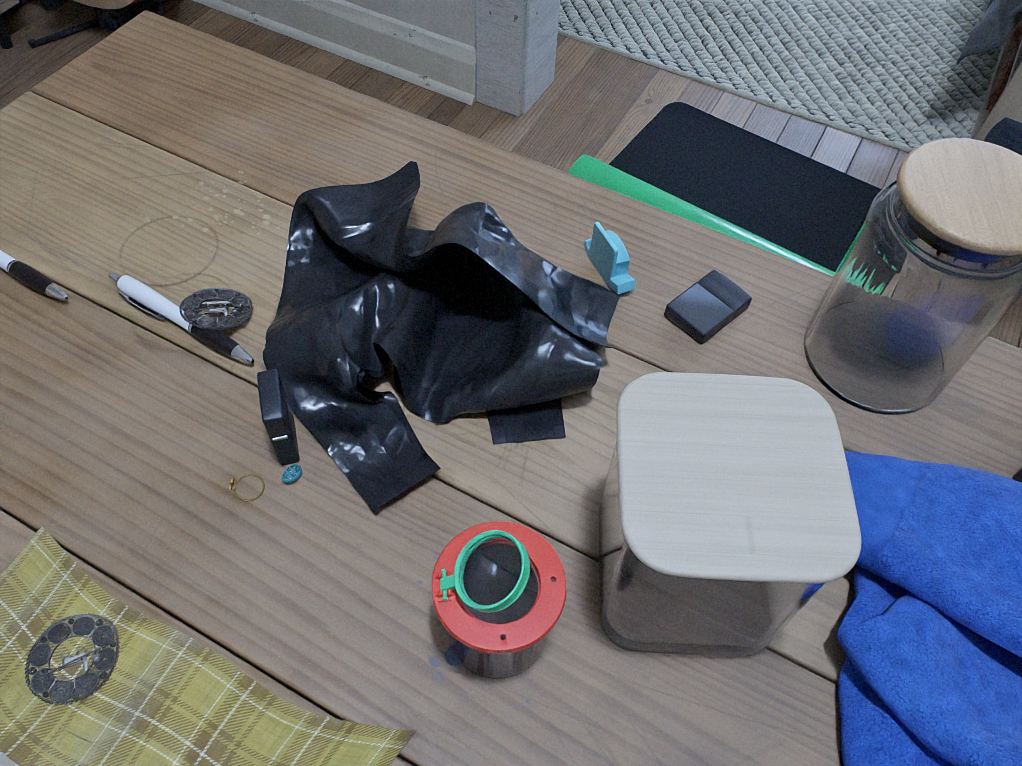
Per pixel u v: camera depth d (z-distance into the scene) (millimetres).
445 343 587
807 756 442
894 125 1914
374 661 464
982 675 443
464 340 583
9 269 605
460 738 442
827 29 2122
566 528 513
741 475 385
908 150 1856
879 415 567
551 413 556
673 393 410
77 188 669
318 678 458
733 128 1873
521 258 575
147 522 507
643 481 382
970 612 444
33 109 723
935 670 434
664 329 604
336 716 453
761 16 2156
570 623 479
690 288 610
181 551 497
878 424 563
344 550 500
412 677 459
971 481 503
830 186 1776
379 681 458
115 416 549
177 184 675
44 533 499
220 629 471
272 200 668
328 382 545
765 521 372
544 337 538
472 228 574
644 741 444
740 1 2187
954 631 453
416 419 555
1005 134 1567
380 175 688
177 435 542
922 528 476
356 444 537
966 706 426
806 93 1979
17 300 602
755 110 1926
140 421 547
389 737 439
